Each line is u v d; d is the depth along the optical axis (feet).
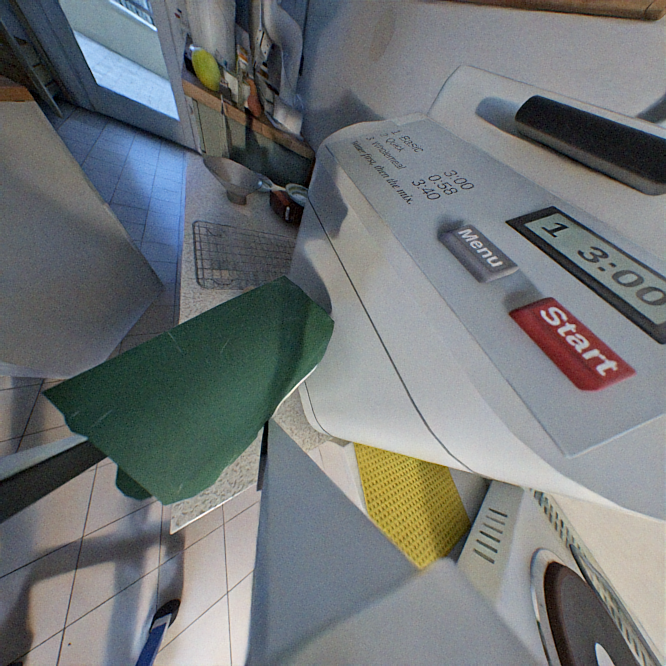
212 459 0.170
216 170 1.201
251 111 2.343
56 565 1.581
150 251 3.579
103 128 4.884
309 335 0.289
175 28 4.412
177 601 1.717
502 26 0.955
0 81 1.223
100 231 2.011
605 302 0.179
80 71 4.511
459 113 0.370
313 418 0.603
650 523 0.753
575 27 0.769
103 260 2.114
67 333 1.907
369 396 0.298
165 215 4.242
